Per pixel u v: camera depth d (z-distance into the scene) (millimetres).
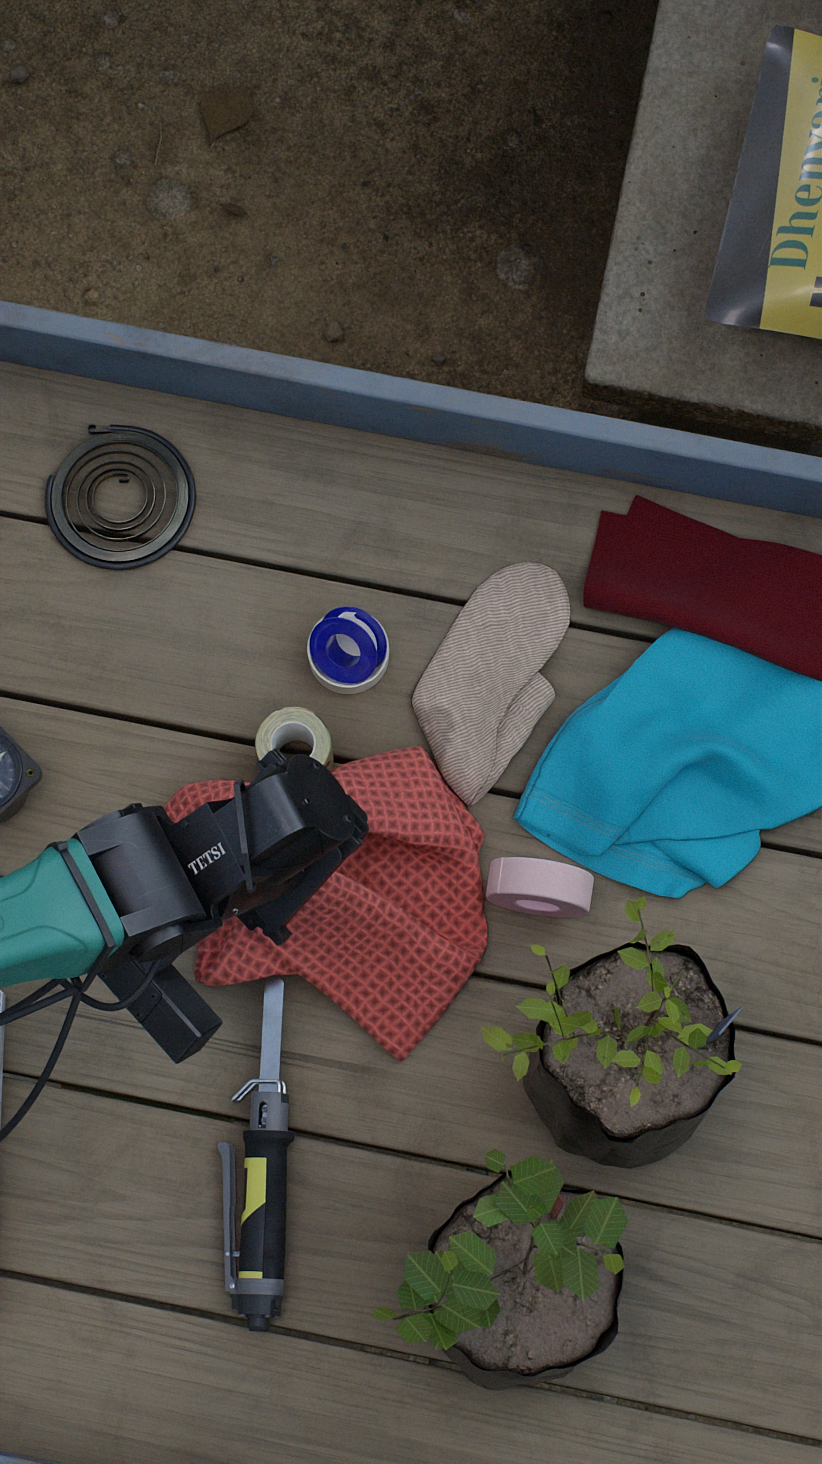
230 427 1996
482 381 2816
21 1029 1891
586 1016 1603
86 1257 1855
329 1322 1844
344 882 1847
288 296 2840
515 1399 1832
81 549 1967
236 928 1866
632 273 2324
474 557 1972
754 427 2325
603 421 1917
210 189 2868
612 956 1711
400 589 1971
